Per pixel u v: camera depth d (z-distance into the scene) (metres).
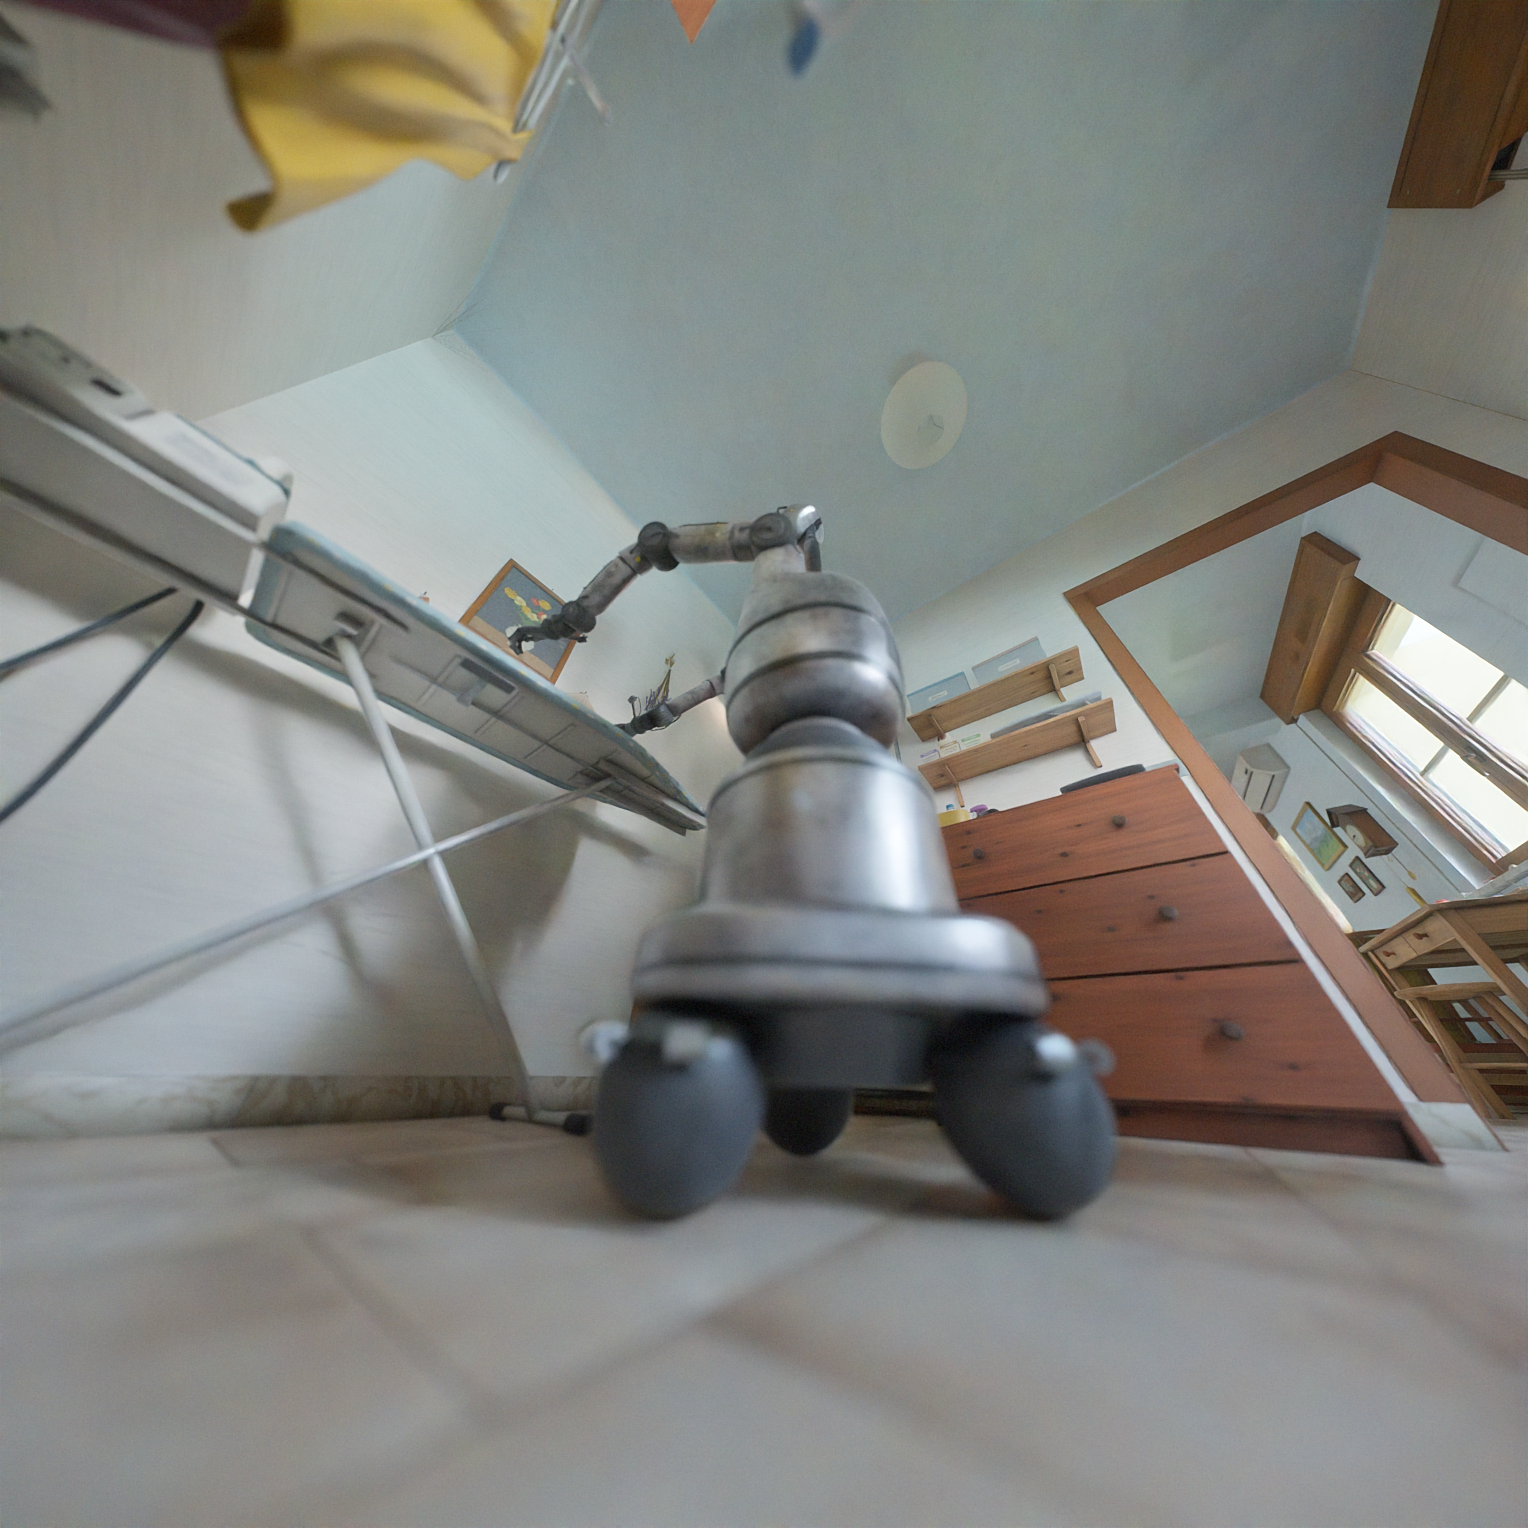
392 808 1.070
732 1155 0.354
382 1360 0.182
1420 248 1.465
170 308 0.800
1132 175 1.457
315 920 0.898
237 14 0.415
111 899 0.718
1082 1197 0.364
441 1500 0.125
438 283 1.483
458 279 1.574
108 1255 0.268
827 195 1.504
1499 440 1.406
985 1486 0.134
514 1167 0.520
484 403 1.794
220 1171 0.468
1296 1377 0.187
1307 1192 0.504
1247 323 1.736
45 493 0.682
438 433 1.559
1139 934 1.035
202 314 0.859
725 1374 0.180
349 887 0.727
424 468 1.465
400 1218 0.345
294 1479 0.130
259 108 0.404
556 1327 0.208
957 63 1.303
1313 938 1.136
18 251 0.586
